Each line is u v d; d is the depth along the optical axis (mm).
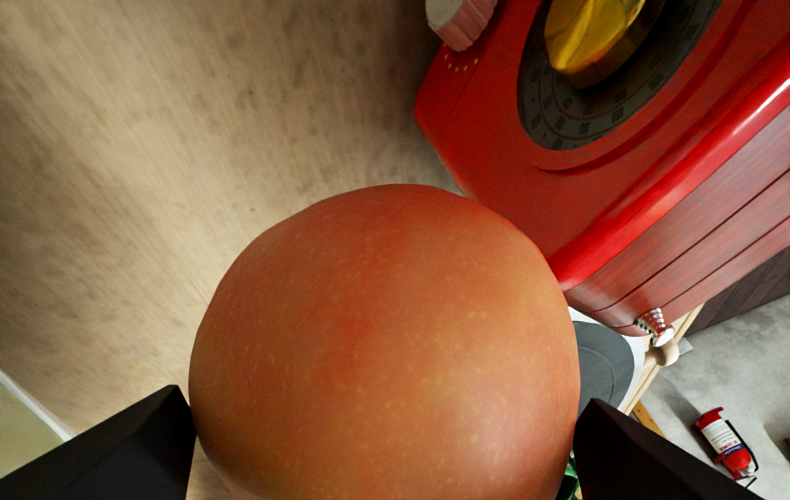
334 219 59
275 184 144
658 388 2277
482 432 55
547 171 98
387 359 52
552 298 63
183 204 139
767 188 92
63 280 146
